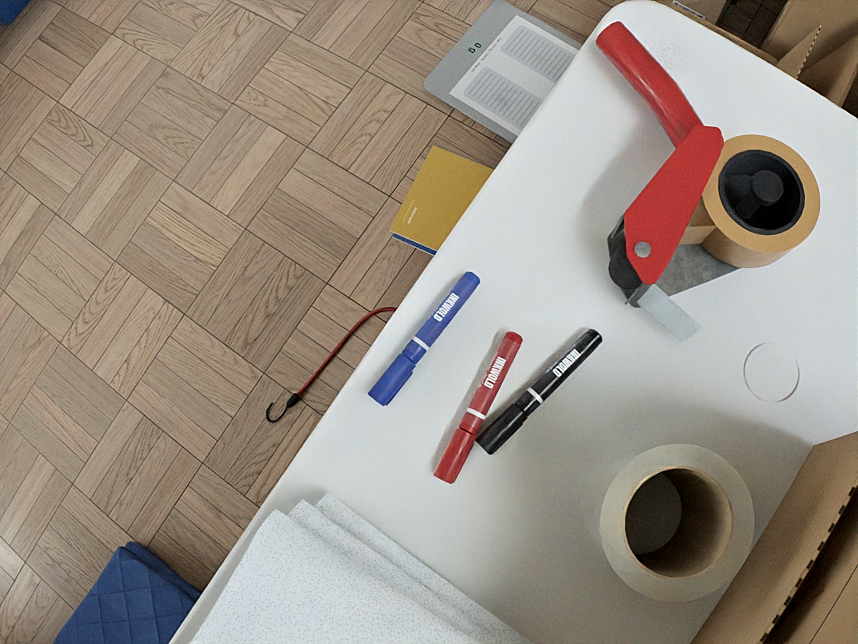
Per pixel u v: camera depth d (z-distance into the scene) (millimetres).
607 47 610
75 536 1339
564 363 577
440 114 1464
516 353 588
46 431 1394
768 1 1463
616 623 544
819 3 1043
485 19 1480
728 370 580
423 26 1517
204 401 1377
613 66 650
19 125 1572
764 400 571
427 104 1472
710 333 588
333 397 1356
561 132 639
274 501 590
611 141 633
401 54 1505
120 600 1205
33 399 1412
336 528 530
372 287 1396
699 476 463
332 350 1376
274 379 1373
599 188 624
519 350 600
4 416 1410
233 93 1524
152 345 1412
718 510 462
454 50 1469
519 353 599
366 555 521
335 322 1387
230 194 1469
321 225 1434
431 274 621
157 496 1343
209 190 1476
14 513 1361
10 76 1612
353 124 1477
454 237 626
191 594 1244
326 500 563
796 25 1126
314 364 1373
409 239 1336
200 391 1382
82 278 1461
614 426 579
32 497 1365
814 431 561
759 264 575
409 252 1404
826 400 565
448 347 606
